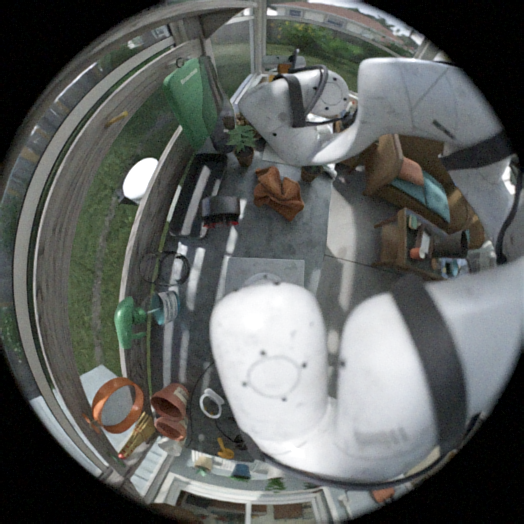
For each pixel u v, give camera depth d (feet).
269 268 1.309
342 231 4.393
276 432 0.246
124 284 0.970
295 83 0.371
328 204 1.398
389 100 0.188
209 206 0.771
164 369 1.252
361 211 4.456
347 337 0.223
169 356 1.267
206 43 0.515
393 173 2.773
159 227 1.296
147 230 1.136
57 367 0.242
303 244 1.364
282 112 0.474
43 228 0.256
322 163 0.615
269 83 0.403
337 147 0.527
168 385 1.171
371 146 2.990
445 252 2.473
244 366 0.271
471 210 2.398
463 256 2.008
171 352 1.272
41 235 0.249
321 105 0.453
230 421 1.199
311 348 0.290
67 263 0.440
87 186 0.474
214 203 0.767
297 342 0.280
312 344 0.293
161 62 0.397
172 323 1.299
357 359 0.178
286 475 1.706
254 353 0.270
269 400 0.255
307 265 1.349
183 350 1.277
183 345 1.281
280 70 0.580
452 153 0.189
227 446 1.143
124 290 0.966
